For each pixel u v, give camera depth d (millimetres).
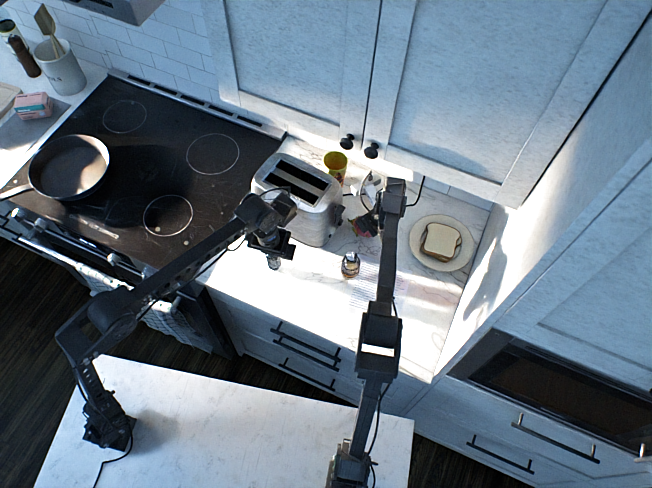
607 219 596
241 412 1356
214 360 2272
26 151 1679
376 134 1069
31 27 1876
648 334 770
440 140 1013
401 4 788
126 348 2283
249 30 986
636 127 528
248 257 1513
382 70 917
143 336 2314
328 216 1413
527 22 732
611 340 832
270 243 1255
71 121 1744
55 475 1261
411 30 828
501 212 1356
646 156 501
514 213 1125
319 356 1719
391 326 966
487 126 930
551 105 823
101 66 1890
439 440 1979
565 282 739
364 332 992
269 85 1097
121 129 1733
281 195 1215
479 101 890
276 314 1427
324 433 1337
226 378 2234
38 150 1677
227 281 1472
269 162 1453
